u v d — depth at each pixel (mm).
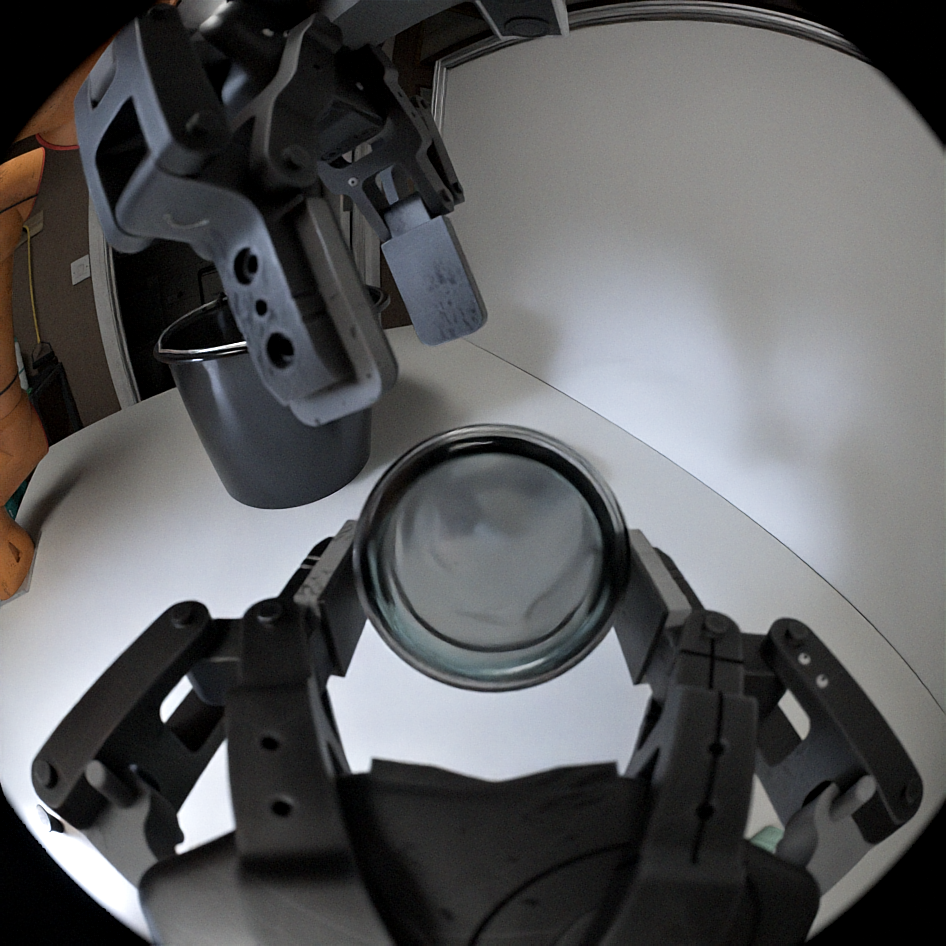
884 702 206
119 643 260
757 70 160
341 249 53
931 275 129
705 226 398
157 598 321
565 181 550
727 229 372
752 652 55
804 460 398
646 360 582
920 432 221
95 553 341
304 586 69
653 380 584
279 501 448
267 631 55
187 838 129
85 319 697
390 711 281
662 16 182
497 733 272
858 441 315
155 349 316
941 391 174
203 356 286
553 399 742
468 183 746
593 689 305
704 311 462
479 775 241
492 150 641
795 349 363
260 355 55
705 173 350
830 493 370
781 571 412
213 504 452
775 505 456
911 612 242
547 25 50
